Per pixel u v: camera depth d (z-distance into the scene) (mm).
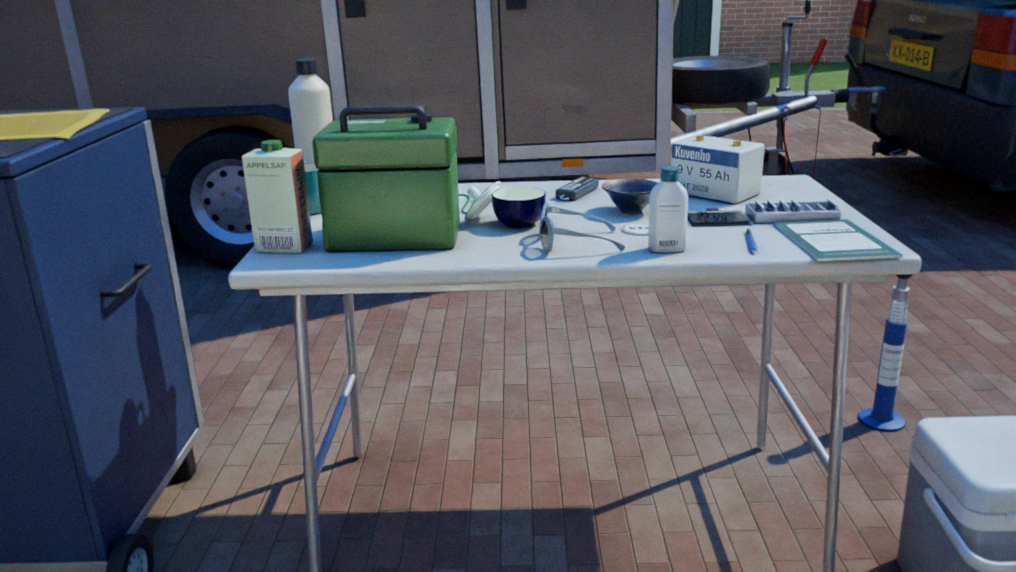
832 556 1705
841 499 1992
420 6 3399
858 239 1510
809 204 1693
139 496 1798
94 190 1637
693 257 1459
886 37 4593
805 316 3003
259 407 2478
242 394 2556
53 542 1639
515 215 1608
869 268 1440
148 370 1855
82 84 3505
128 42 3450
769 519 1928
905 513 1724
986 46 3625
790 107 4232
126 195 1770
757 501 1993
